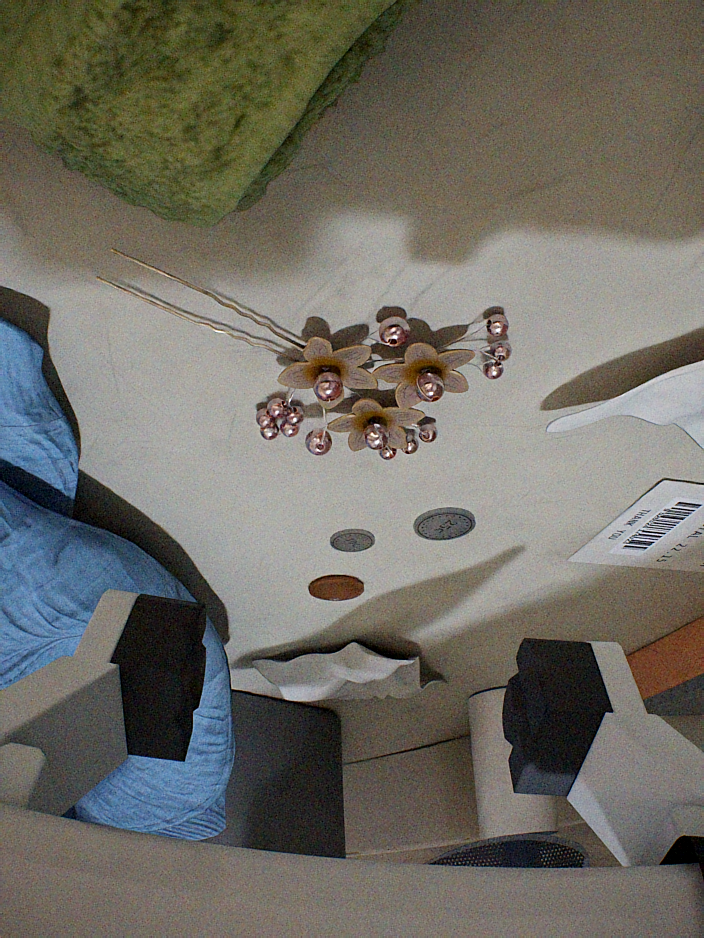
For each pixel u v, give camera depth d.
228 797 0.435
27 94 0.106
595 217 0.172
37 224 0.165
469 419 0.239
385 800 0.653
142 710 0.097
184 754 0.101
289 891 0.058
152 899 0.055
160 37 0.100
